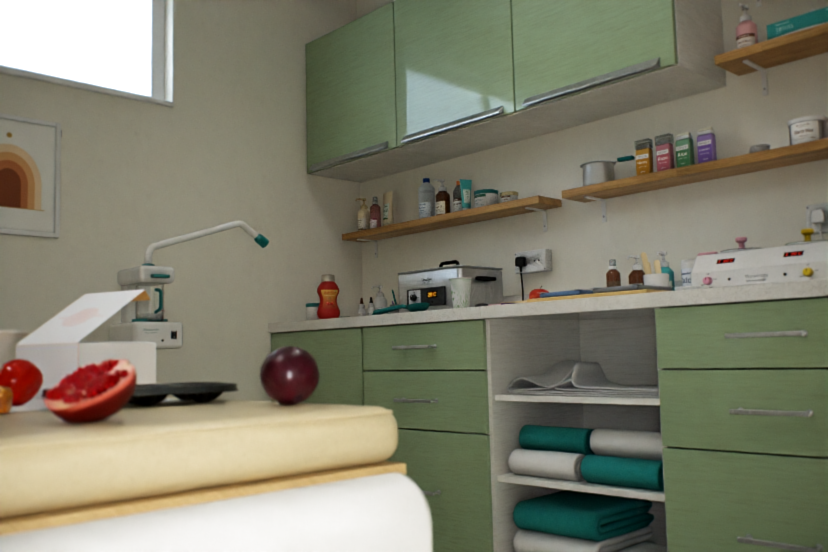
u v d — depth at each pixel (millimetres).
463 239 3366
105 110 3031
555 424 2773
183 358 3162
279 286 3500
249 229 3055
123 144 3068
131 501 818
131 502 812
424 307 2838
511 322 2658
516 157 3181
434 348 2725
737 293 1973
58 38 3030
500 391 2590
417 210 3574
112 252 3003
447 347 2685
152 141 3151
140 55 3251
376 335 2945
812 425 1845
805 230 2192
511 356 2643
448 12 3036
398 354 2855
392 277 3672
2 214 2738
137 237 3075
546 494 2706
